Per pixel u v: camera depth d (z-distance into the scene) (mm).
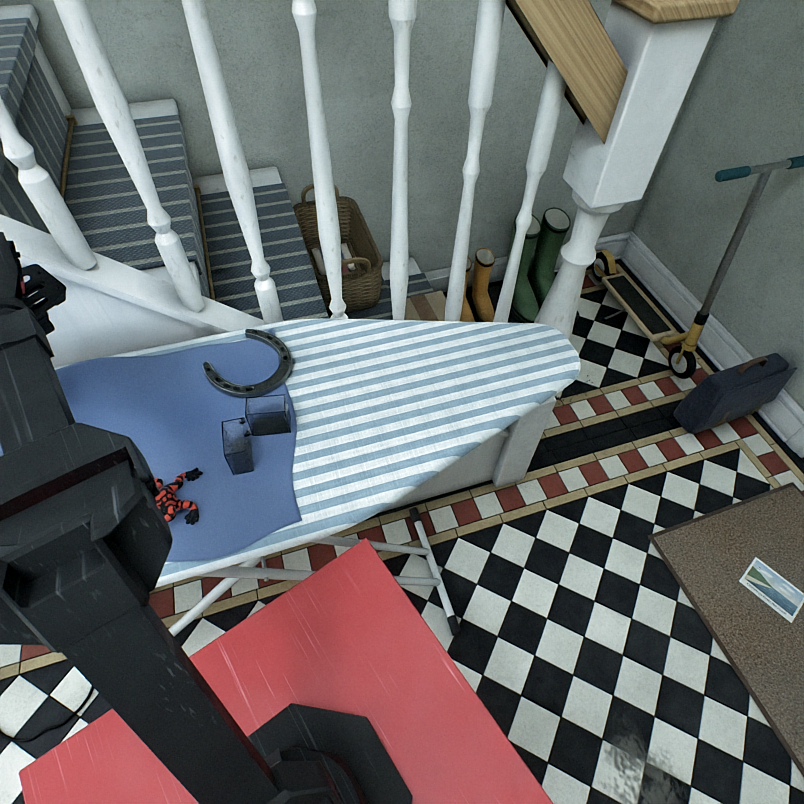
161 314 775
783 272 1641
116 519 269
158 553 299
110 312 745
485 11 608
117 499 283
